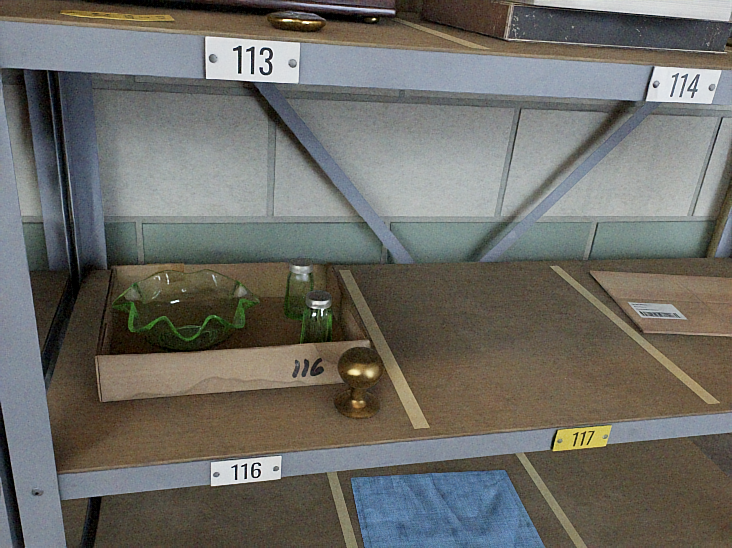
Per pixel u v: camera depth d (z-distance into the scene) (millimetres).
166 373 721
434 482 1222
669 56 653
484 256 1170
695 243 1317
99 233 986
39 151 917
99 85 933
